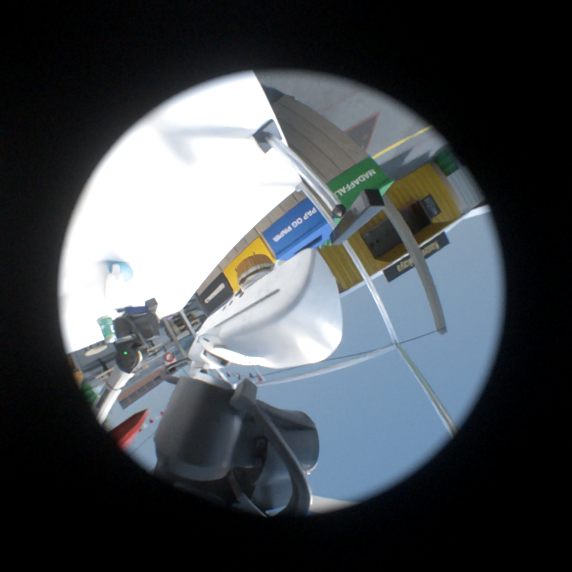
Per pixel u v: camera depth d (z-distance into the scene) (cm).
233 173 26.6
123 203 15.0
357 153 45.0
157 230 26.8
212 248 53.1
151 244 28.9
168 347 684.7
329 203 20.1
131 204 16.5
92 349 85.0
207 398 5.6
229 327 6.7
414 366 30.4
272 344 6.2
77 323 22.5
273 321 5.1
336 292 8.6
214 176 24.4
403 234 76.2
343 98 53.2
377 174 45.2
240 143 19.8
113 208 14.1
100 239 15.9
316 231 62.0
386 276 412.0
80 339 27.4
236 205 38.6
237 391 6.5
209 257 58.1
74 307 18.7
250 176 30.3
